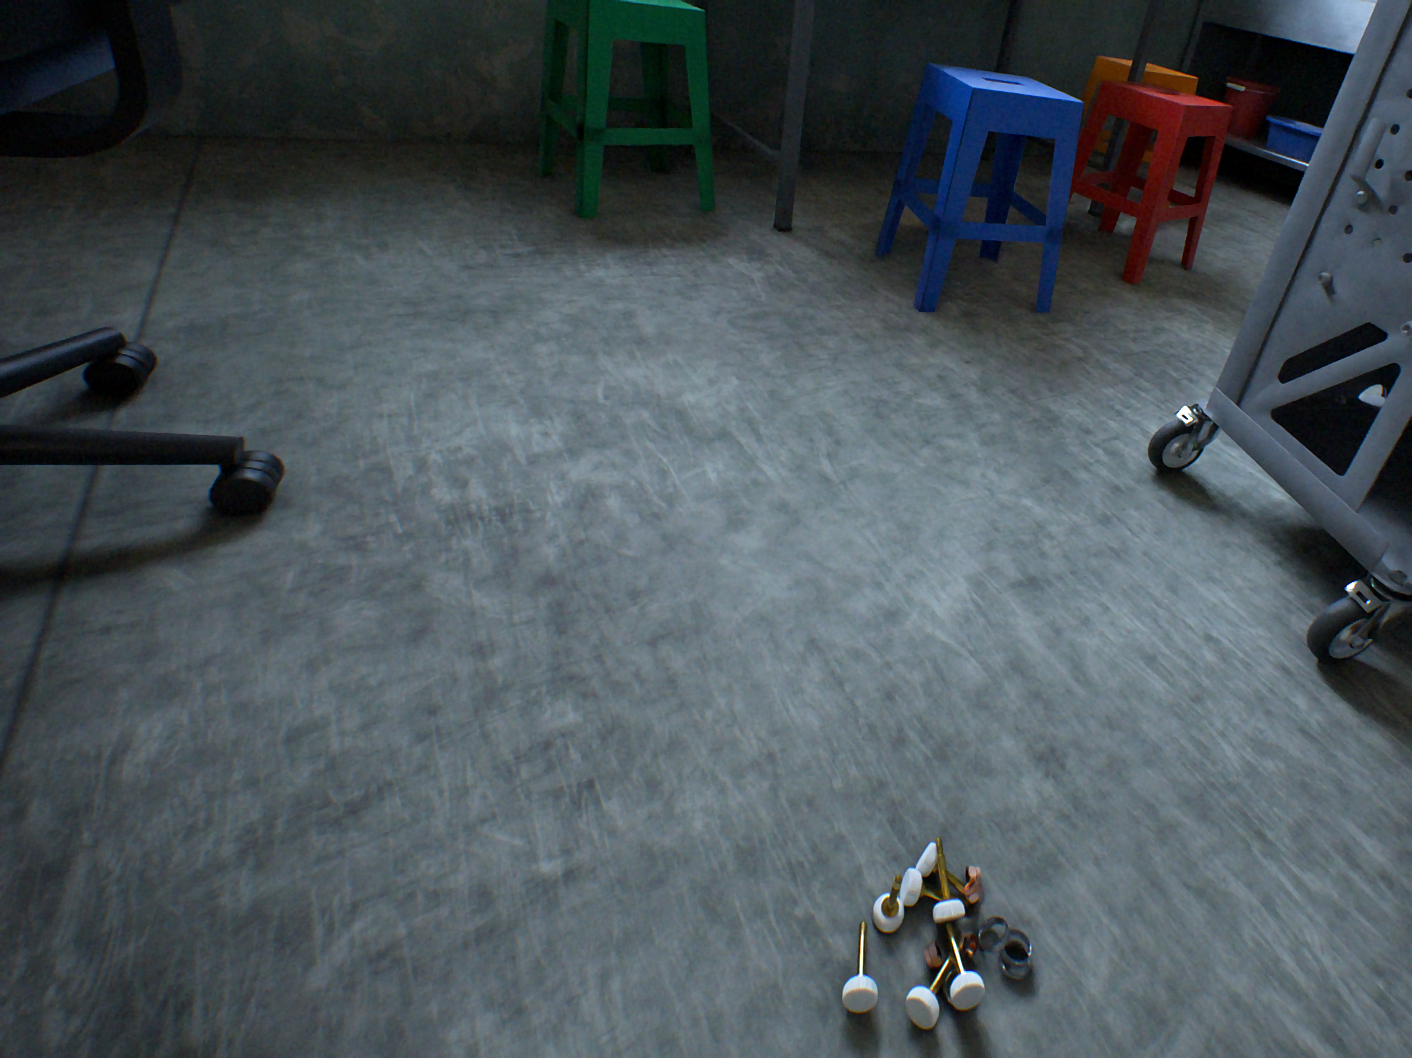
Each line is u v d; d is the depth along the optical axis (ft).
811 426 3.638
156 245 3.967
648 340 4.061
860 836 2.007
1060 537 3.252
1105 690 2.580
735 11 7.089
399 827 1.825
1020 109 4.692
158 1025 1.453
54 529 2.367
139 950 1.543
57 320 3.272
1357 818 2.326
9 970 1.481
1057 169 4.971
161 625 2.159
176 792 1.802
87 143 1.924
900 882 1.775
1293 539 3.553
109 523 2.424
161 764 1.848
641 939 1.718
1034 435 3.941
